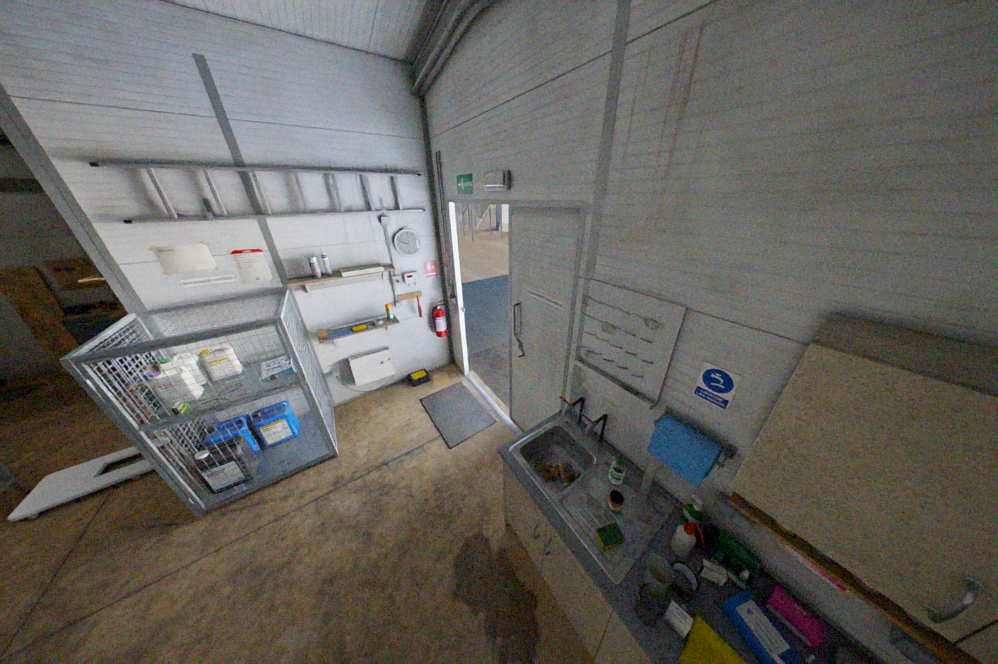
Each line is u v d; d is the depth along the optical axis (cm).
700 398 114.8
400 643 150.6
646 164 109.6
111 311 371.4
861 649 91.1
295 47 206.0
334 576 177.4
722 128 87.6
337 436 280.8
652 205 111.7
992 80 52.9
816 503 68.5
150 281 204.5
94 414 312.5
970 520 50.4
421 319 346.9
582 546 118.6
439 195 292.7
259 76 200.8
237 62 192.7
